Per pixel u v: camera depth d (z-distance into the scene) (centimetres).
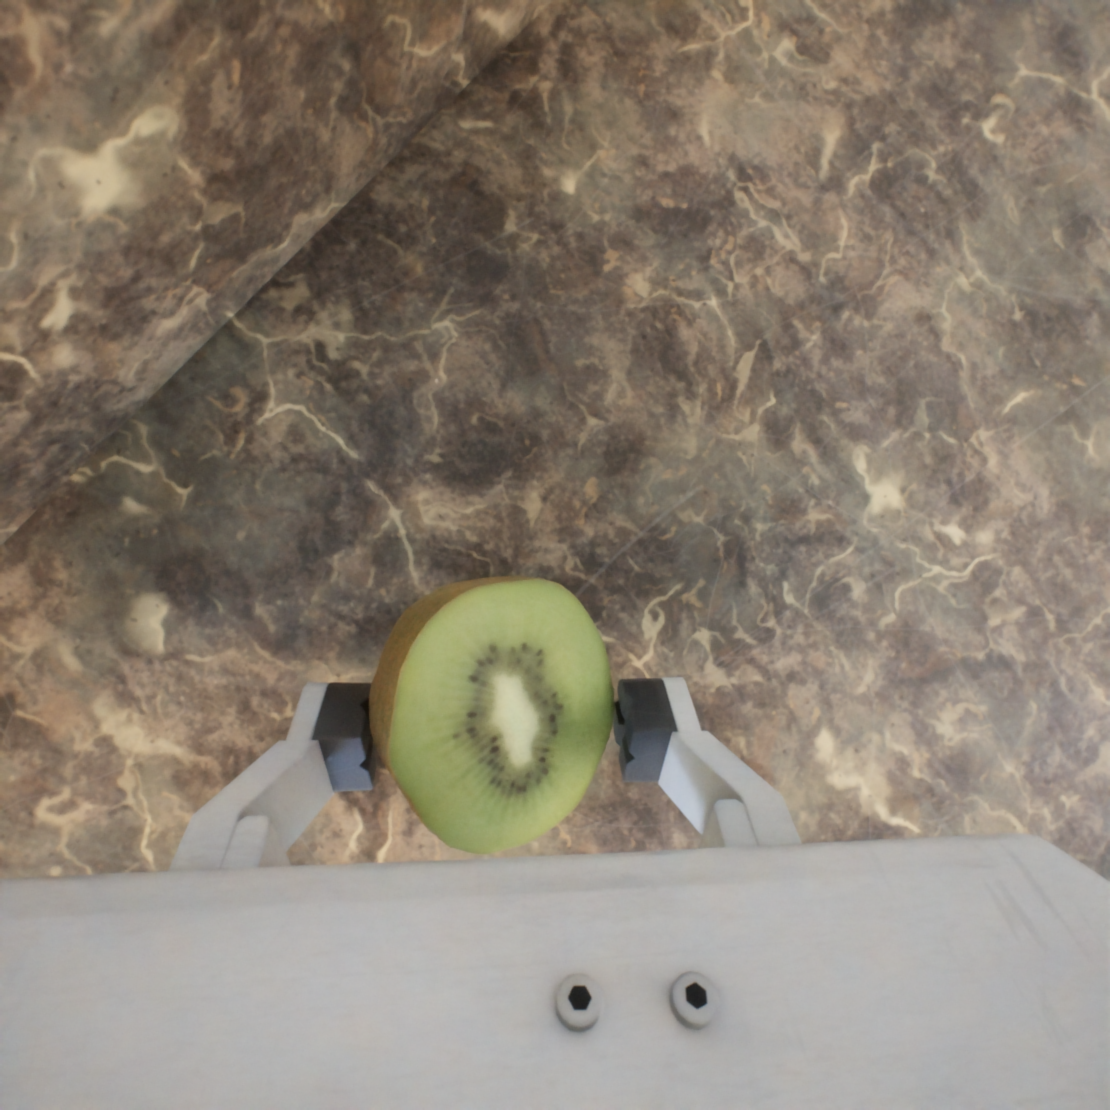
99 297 11.5
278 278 15.5
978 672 17.8
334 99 12.7
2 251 9.5
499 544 16.0
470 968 8.1
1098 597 18.4
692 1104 7.1
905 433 17.8
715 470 16.9
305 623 15.3
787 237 17.5
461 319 16.1
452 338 16.0
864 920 8.9
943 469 17.9
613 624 16.4
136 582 14.8
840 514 17.4
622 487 16.5
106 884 8.7
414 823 15.5
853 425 17.5
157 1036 7.3
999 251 18.4
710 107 17.3
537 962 8.2
